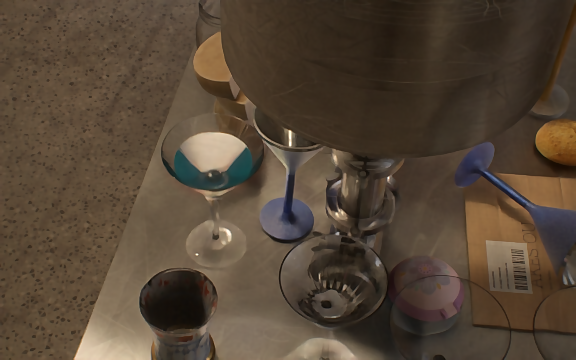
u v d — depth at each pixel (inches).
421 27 29.72
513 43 31.37
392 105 32.24
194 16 103.01
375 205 44.79
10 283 81.71
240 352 45.93
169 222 50.55
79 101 94.87
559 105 56.10
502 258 49.52
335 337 46.56
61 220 85.88
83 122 93.17
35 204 86.91
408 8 29.18
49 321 79.53
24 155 90.41
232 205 51.36
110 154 90.77
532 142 54.71
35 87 95.86
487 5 29.48
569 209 51.60
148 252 49.34
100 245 84.31
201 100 56.07
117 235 85.01
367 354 46.05
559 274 46.74
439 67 31.02
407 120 32.77
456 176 50.90
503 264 49.29
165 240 49.83
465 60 31.01
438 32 29.90
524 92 34.11
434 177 52.93
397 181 52.69
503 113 34.12
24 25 101.30
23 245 84.12
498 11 29.85
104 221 85.92
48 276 82.22
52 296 81.01
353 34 30.32
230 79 49.00
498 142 54.65
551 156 53.31
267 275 48.66
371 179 42.23
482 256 49.55
